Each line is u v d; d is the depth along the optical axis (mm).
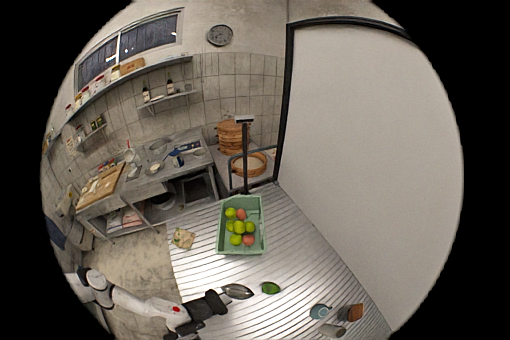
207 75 1133
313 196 687
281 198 913
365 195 389
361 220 419
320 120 498
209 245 640
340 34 194
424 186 142
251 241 619
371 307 235
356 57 214
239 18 724
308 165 661
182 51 810
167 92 1042
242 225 637
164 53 723
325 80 384
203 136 1595
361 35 128
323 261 555
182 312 188
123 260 876
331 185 551
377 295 252
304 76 463
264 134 2022
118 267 769
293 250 624
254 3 561
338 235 558
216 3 455
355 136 373
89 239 714
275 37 1041
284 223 757
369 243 376
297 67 468
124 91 730
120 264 815
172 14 386
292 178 825
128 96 798
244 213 738
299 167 733
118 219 1032
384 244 300
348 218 487
